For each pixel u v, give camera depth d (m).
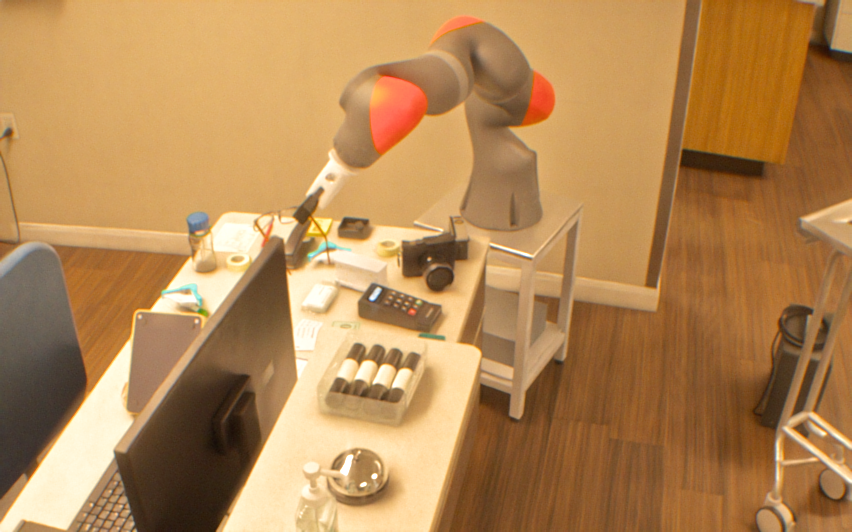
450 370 1.458
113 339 3.378
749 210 3.925
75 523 1.698
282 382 1.707
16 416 2.004
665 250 3.686
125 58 3.206
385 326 2.104
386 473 1.270
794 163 4.269
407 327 2.087
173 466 1.350
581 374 3.141
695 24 2.629
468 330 2.270
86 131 3.467
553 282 3.420
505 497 2.758
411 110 1.790
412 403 1.406
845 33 5.155
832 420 2.951
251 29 3.023
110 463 1.815
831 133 4.544
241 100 3.228
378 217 3.435
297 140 3.291
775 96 3.822
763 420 2.914
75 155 3.558
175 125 3.362
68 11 3.113
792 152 4.357
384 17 2.886
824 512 2.669
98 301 3.558
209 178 3.494
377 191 3.359
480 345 2.560
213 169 3.461
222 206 3.570
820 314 2.257
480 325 2.490
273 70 3.116
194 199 3.578
